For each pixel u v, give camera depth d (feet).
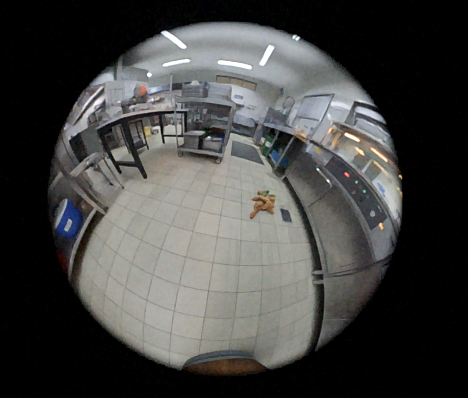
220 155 3.851
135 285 0.846
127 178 2.532
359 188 0.773
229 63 3.266
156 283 1.073
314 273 1.508
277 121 6.017
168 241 1.732
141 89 1.044
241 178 3.907
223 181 3.500
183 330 0.527
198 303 1.042
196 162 4.054
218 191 3.091
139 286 0.875
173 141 5.666
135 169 2.948
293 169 3.733
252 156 6.163
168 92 7.269
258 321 0.829
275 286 1.432
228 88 1.811
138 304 0.589
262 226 2.538
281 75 3.192
